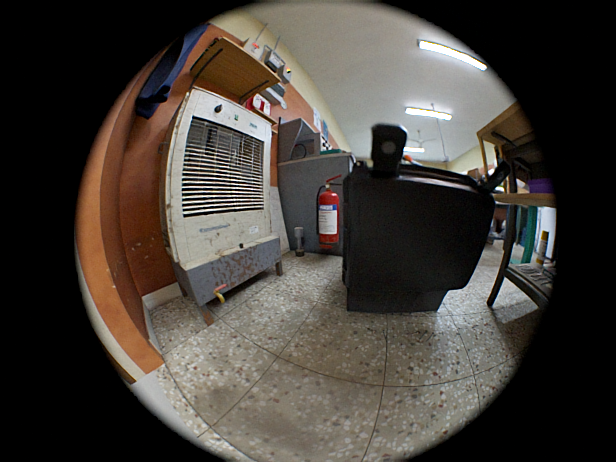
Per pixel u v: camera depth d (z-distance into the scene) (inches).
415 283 12.45
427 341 11.02
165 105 7.97
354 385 8.11
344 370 10.05
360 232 11.92
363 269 13.36
